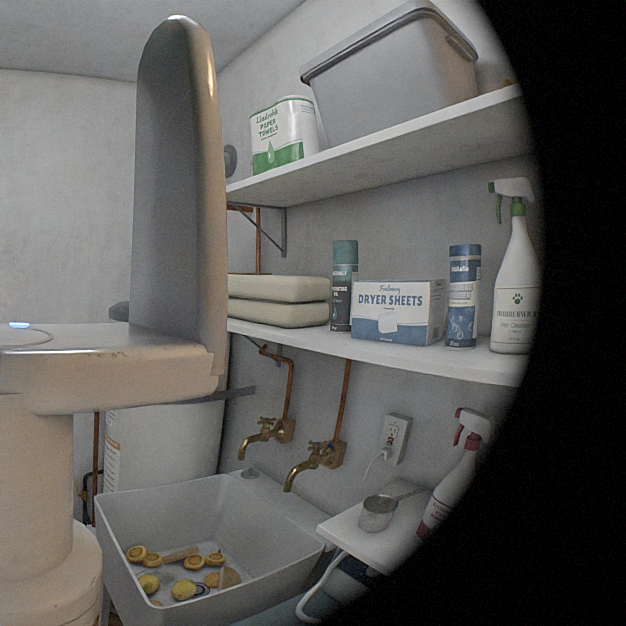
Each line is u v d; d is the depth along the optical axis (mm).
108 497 1059
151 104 112
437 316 504
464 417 370
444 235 611
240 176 1483
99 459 1643
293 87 1143
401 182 740
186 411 1215
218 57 1502
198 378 83
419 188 684
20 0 1154
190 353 83
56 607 59
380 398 738
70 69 1688
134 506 1073
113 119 1774
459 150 470
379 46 517
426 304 498
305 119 889
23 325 103
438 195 628
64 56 1567
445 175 605
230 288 1080
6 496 65
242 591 567
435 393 575
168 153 102
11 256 1624
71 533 78
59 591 63
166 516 1091
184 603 532
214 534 1111
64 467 77
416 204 695
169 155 101
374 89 555
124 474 1252
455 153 488
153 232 108
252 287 982
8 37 1395
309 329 818
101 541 935
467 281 421
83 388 73
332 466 794
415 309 520
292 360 1111
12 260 1623
